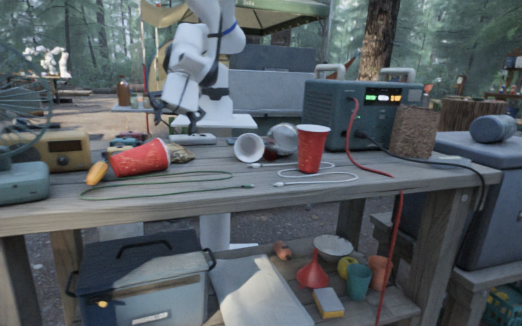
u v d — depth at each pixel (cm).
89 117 632.3
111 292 72.4
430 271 92.8
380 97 93.7
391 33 438.3
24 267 58.6
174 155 77.1
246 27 738.4
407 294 102.0
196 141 97.4
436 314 98.0
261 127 209.3
